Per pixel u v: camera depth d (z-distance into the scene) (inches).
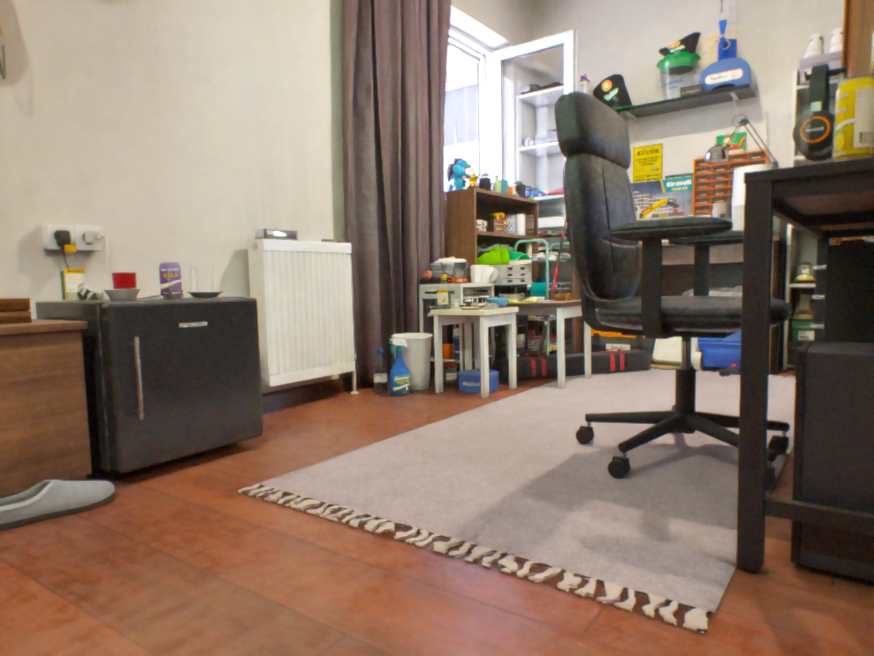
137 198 84.03
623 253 70.88
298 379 101.51
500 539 48.63
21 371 58.67
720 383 116.33
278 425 90.68
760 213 40.46
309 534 51.06
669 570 43.02
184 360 68.89
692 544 47.09
